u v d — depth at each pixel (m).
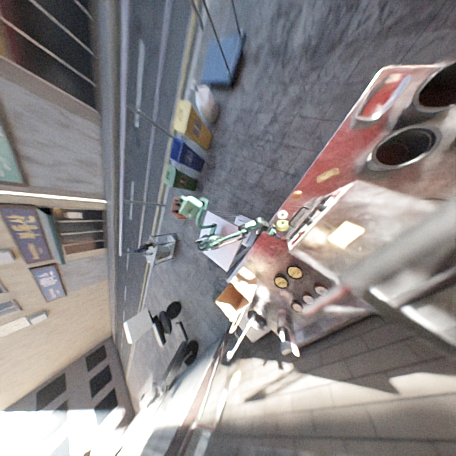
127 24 1.243
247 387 0.761
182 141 1.474
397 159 0.397
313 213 0.518
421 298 0.226
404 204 0.240
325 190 0.518
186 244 2.615
